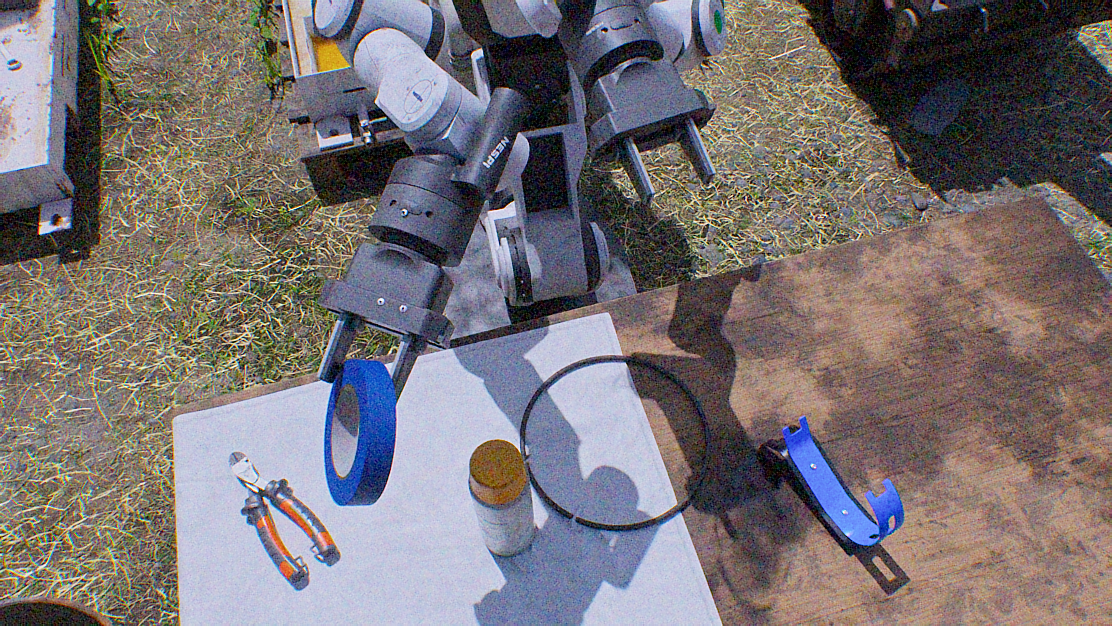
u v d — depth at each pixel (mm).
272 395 1164
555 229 1538
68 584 1884
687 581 1020
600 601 1010
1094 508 1062
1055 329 1200
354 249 2364
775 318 1217
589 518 1061
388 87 812
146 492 1994
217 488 1093
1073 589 1010
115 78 2746
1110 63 2704
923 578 1019
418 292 749
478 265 2118
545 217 1551
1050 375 1161
